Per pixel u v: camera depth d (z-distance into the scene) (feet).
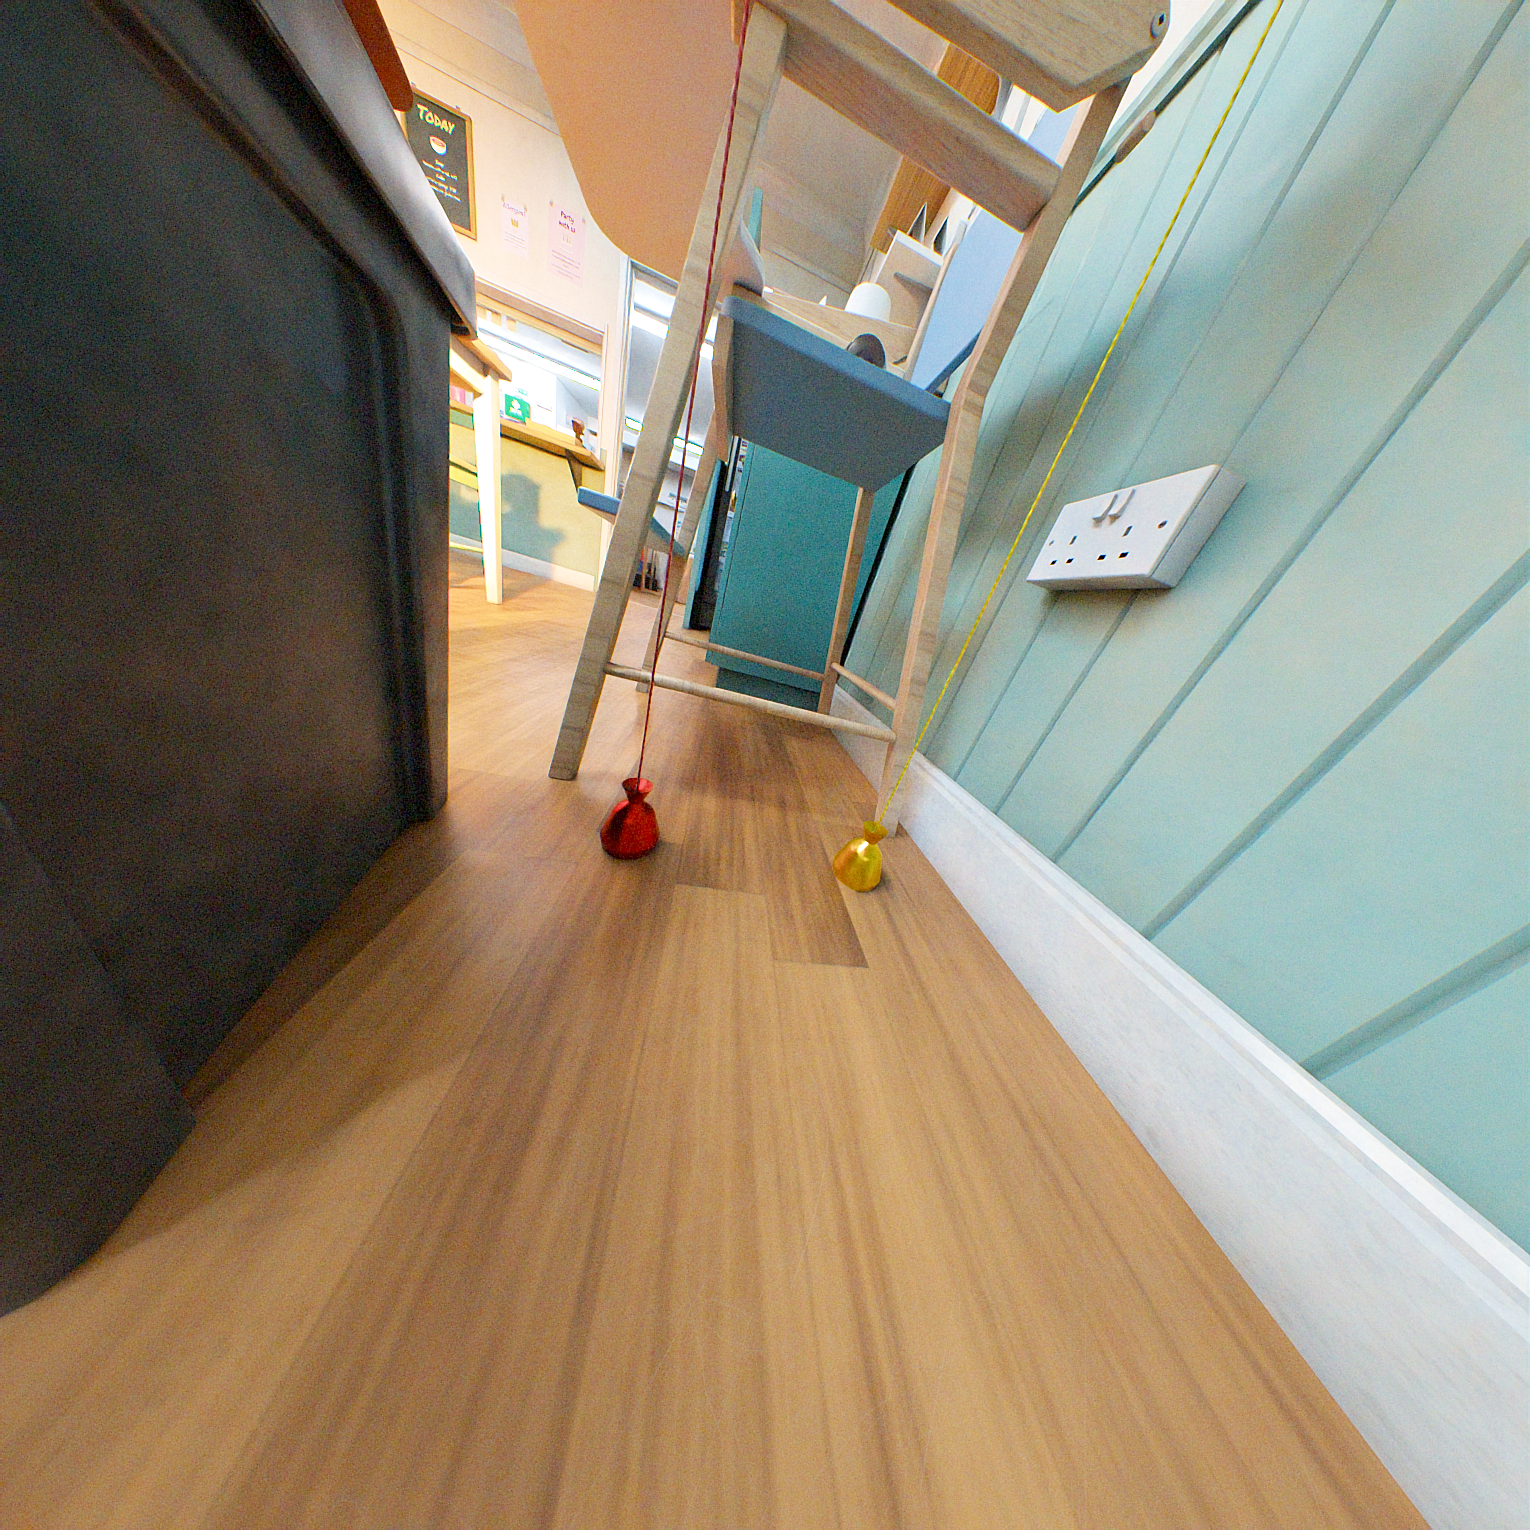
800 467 2.922
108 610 0.389
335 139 0.501
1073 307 1.688
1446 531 0.678
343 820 0.808
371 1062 0.630
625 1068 0.722
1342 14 0.974
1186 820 0.946
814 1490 0.419
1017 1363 0.537
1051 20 0.917
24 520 0.327
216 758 0.521
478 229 6.826
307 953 0.745
